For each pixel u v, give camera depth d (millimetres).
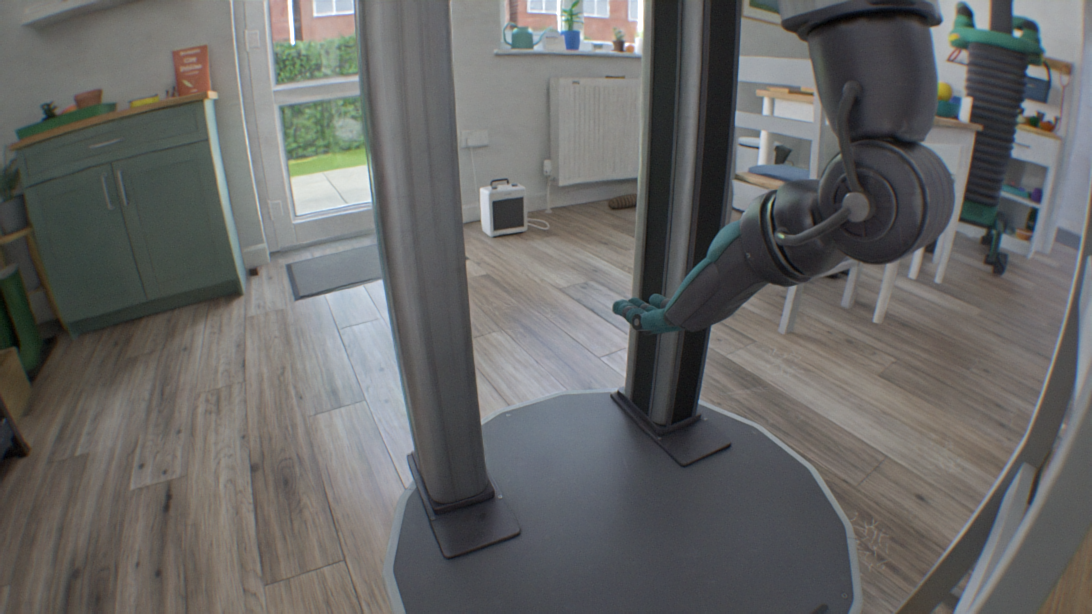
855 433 1072
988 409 1090
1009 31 1584
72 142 1266
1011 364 1276
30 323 1316
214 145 1669
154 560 733
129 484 900
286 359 1420
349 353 1455
